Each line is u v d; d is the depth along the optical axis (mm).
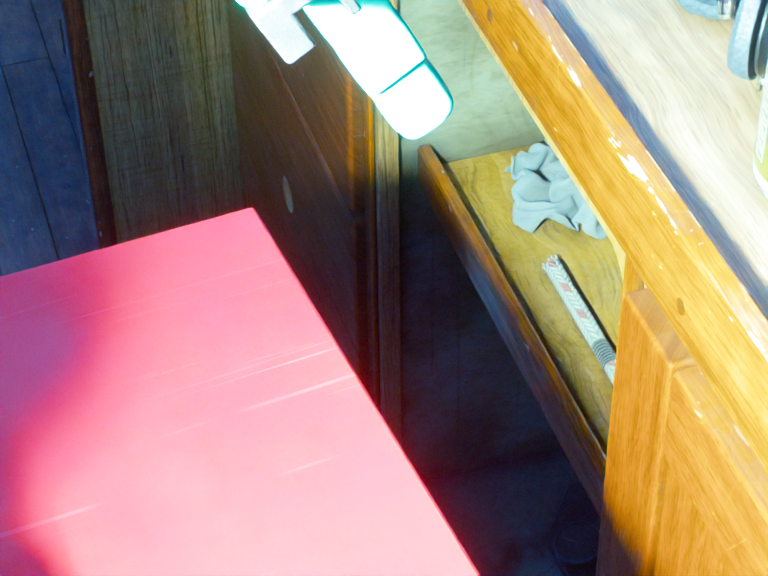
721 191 939
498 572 1724
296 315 897
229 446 832
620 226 957
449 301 1667
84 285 914
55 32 2628
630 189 933
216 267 924
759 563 884
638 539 1045
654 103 995
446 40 1482
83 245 2281
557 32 1014
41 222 2314
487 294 1434
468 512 1779
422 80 570
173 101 2033
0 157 2414
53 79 2543
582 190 1061
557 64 998
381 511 803
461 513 1778
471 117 1540
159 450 831
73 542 791
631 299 982
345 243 1629
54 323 894
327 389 859
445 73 1502
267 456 828
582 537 1714
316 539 791
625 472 1042
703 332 881
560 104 1006
